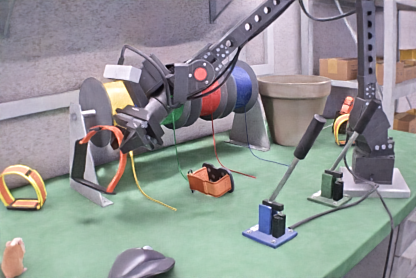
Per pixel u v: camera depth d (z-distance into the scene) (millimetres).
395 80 1562
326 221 818
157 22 1299
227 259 698
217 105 1163
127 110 809
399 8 2327
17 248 642
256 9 826
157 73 811
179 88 808
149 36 1288
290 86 1239
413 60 1964
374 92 912
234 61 868
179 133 1447
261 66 1663
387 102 1572
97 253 719
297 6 1799
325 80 1366
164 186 1039
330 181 895
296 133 1312
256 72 1647
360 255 722
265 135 1311
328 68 1812
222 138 1466
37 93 1063
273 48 1698
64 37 1088
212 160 1230
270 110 1323
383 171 936
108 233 796
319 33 1957
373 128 906
